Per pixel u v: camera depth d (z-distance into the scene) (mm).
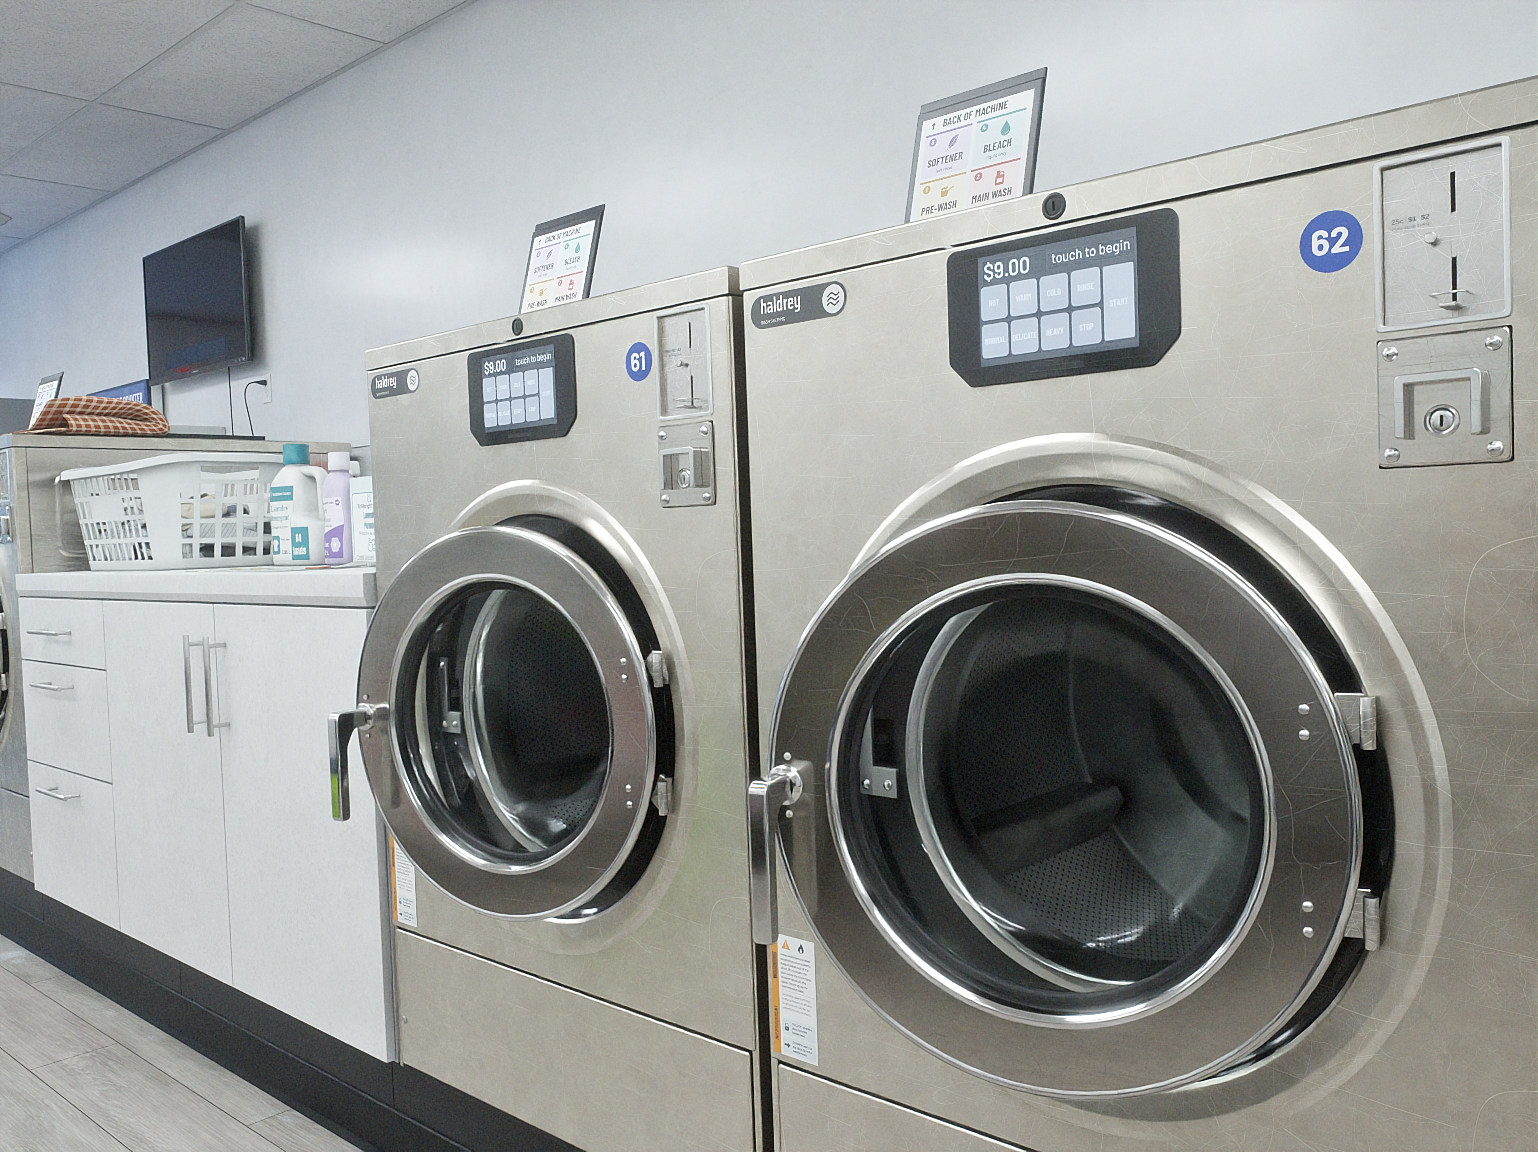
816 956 1502
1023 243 1261
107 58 4308
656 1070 1711
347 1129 2308
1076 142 2586
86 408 3508
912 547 1225
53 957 3350
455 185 4077
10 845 3543
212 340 5143
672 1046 1687
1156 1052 1141
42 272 6657
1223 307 1130
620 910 1742
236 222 4948
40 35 4097
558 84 3699
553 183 3738
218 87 4617
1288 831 1082
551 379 1779
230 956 2575
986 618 1381
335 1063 2337
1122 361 1196
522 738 2266
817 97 3041
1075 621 1960
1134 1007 1153
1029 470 1270
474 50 3970
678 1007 1673
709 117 3289
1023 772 1852
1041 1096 1194
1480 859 1012
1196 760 1821
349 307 4562
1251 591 1083
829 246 1434
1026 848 1704
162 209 5603
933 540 1214
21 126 4962
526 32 3788
